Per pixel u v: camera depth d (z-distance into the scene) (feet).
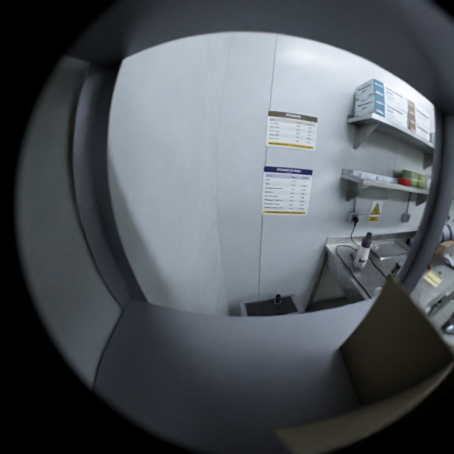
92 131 0.285
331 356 0.421
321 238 3.679
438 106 0.377
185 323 0.514
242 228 3.361
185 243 1.492
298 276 3.985
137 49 0.209
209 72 1.527
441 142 0.468
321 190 3.298
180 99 1.043
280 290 4.087
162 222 1.035
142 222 0.774
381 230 3.893
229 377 0.324
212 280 2.572
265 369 0.377
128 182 0.625
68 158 0.205
